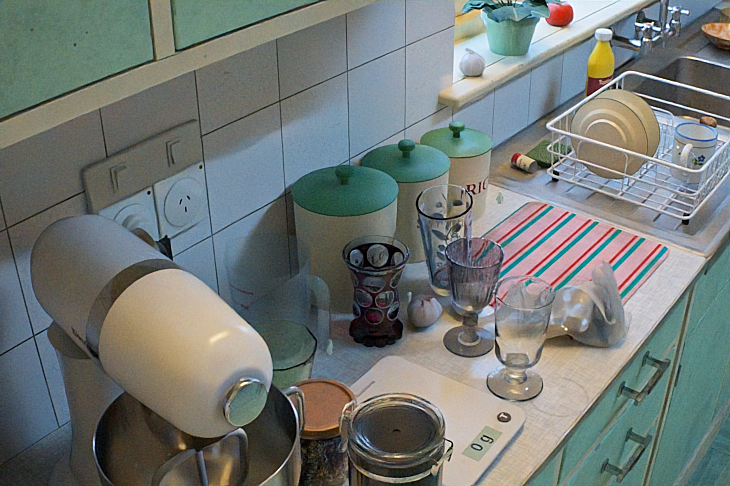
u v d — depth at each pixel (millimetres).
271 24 792
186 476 950
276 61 1224
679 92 2351
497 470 1042
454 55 1752
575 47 1976
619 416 1350
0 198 942
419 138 1576
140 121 1068
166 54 708
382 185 1291
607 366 1202
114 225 880
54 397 1093
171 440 787
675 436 1821
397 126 1509
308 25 832
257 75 1203
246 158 1240
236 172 1233
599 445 1305
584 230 1514
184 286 775
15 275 990
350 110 1392
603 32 1821
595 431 1253
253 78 1199
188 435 782
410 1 1424
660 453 1747
